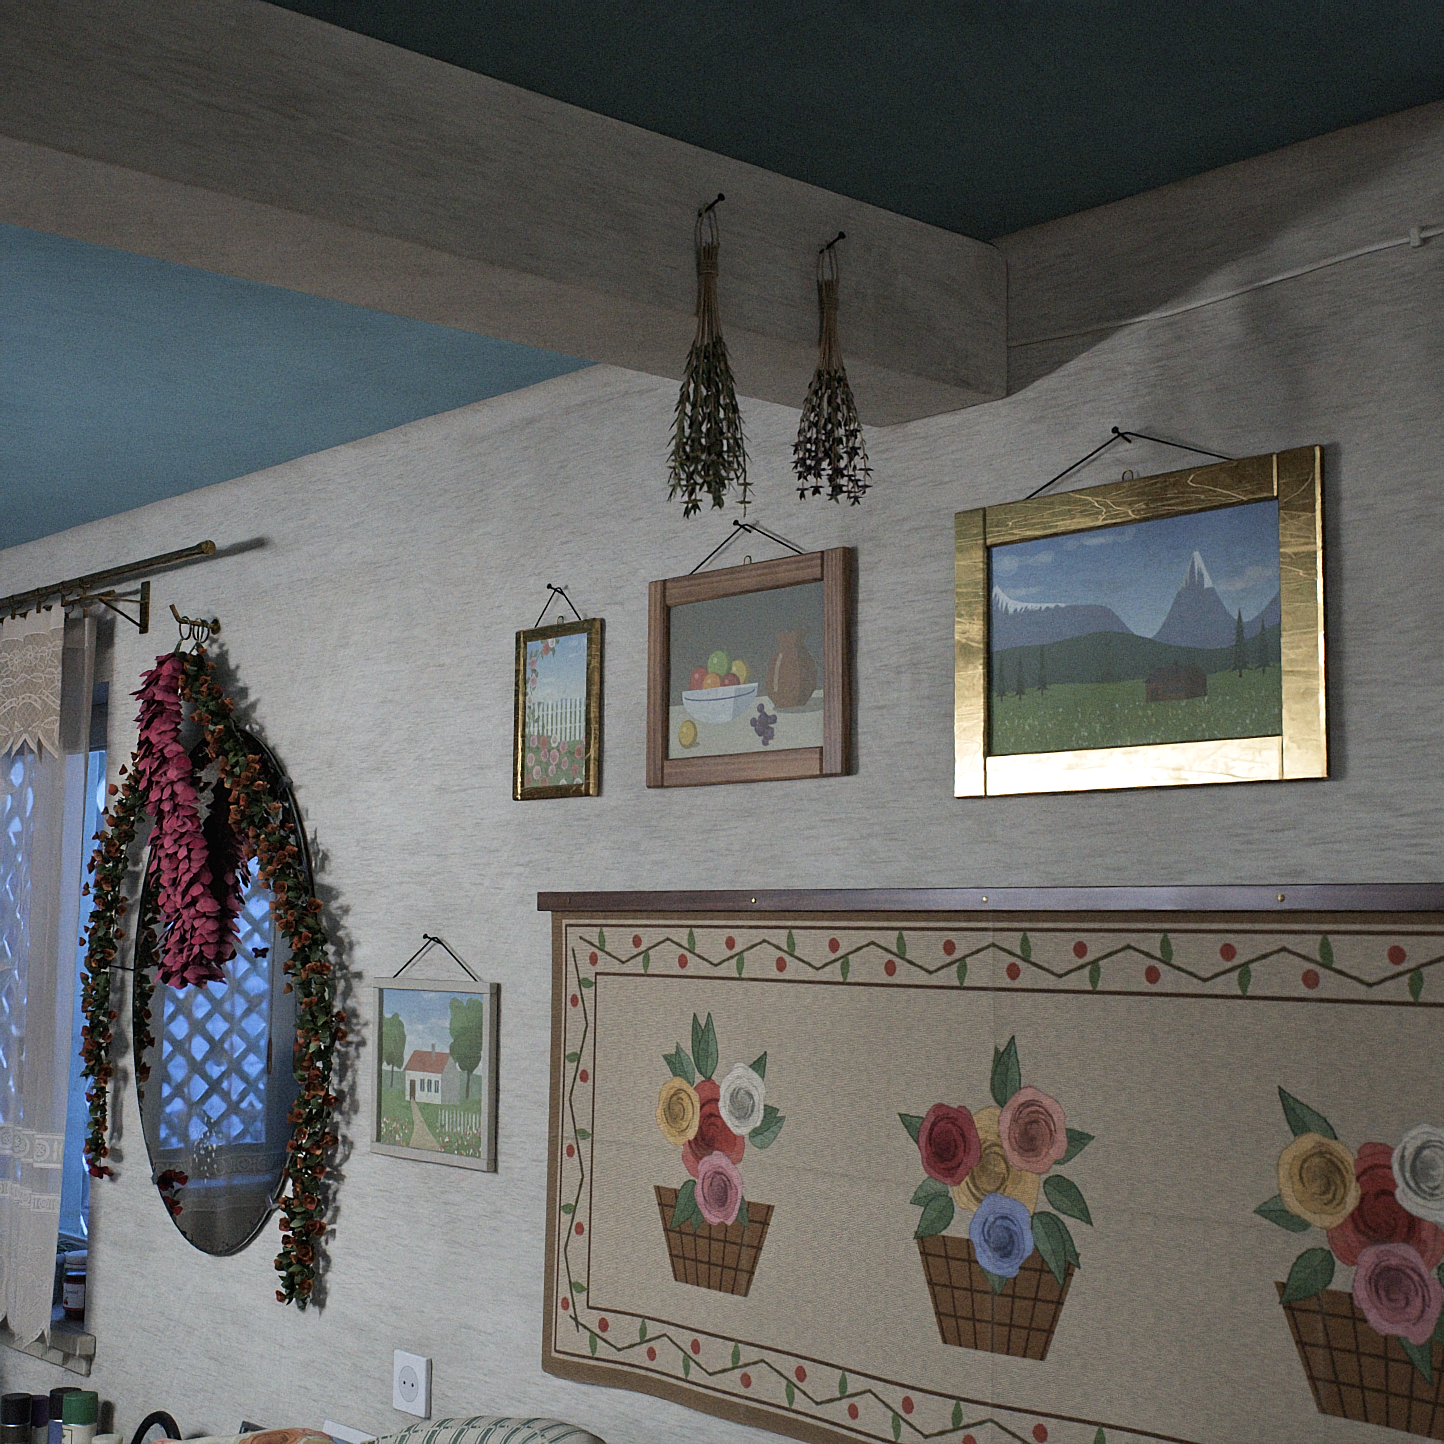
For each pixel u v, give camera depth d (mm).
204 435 3205
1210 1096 2006
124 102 1595
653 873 2668
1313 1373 1901
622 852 2718
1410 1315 1834
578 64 1810
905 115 1917
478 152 1816
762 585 2527
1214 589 2045
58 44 1563
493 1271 2861
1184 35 1740
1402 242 1920
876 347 2136
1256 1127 1965
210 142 1642
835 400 2058
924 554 2352
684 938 2597
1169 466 2106
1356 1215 1882
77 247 2314
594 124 1906
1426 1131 1835
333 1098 3115
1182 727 2061
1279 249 2027
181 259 1819
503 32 1746
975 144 1987
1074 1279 2111
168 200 1670
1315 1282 1907
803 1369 2392
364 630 3234
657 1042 2627
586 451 2840
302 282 1881
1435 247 1901
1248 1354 1951
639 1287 2620
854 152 2010
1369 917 1888
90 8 1582
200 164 1635
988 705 2249
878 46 1767
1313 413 1985
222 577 3593
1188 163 2031
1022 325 2268
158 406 3027
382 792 3161
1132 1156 2070
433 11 1707
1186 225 2112
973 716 2256
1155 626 2095
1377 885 1873
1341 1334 1884
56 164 1592
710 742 2591
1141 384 2140
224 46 1657
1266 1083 1960
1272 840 1984
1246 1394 1948
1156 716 2086
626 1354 2627
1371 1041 1882
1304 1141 1926
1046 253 2244
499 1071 2885
